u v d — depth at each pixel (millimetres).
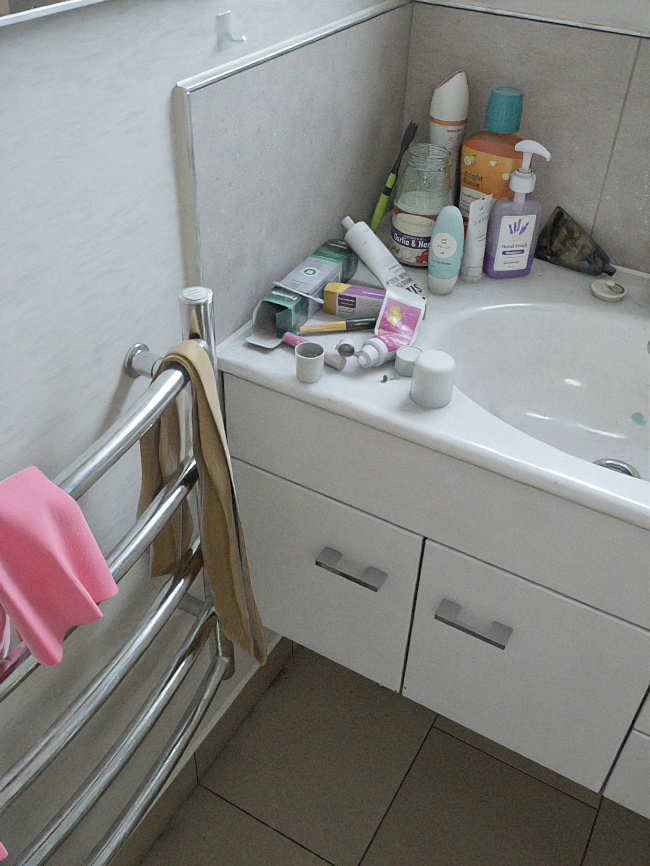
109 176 737
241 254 954
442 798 1392
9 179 643
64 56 650
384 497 974
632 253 1154
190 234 864
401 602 1064
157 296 858
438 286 1090
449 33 1118
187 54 774
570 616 928
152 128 766
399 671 1147
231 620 988
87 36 663
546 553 895
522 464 837
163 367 758
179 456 829
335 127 1049
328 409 921
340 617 1148
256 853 1312
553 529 872
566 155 1128
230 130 856
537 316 1092
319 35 940
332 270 1057
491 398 1081
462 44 1118
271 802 1376
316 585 1136
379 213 1168
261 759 1435
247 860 1303
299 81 939
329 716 1504
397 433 889
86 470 635
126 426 676
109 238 765
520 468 836
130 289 816
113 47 691
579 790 1413
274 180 963
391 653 1134
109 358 823
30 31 615
